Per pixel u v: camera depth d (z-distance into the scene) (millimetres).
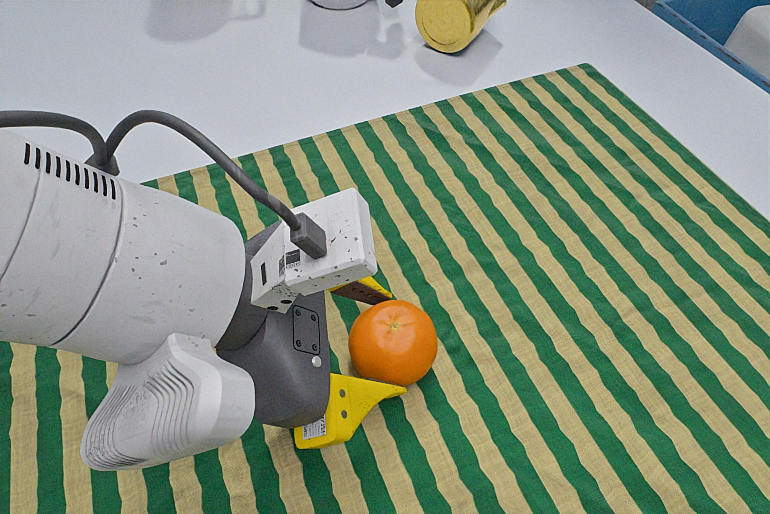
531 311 387
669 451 326
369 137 507
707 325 382
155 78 563
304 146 497
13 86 550
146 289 171
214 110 530
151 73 568
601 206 455
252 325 223
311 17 647
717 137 516
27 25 625
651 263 417
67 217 152
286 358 227
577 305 391
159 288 174
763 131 523
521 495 309
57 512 299
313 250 182
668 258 420
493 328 378
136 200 177
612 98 552
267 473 314
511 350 367
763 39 804
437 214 446
